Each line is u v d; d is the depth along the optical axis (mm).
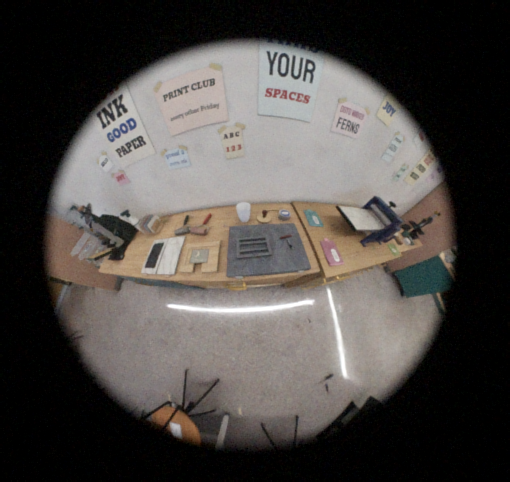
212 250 471
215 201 656
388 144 212
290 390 472
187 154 364
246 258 436
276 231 513
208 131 296
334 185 541
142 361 528
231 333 825
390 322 607
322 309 894
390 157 262
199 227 589
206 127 279
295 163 446
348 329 720
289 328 829
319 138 314
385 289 862
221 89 161
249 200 674
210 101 193
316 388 441
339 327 755
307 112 225
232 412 355
